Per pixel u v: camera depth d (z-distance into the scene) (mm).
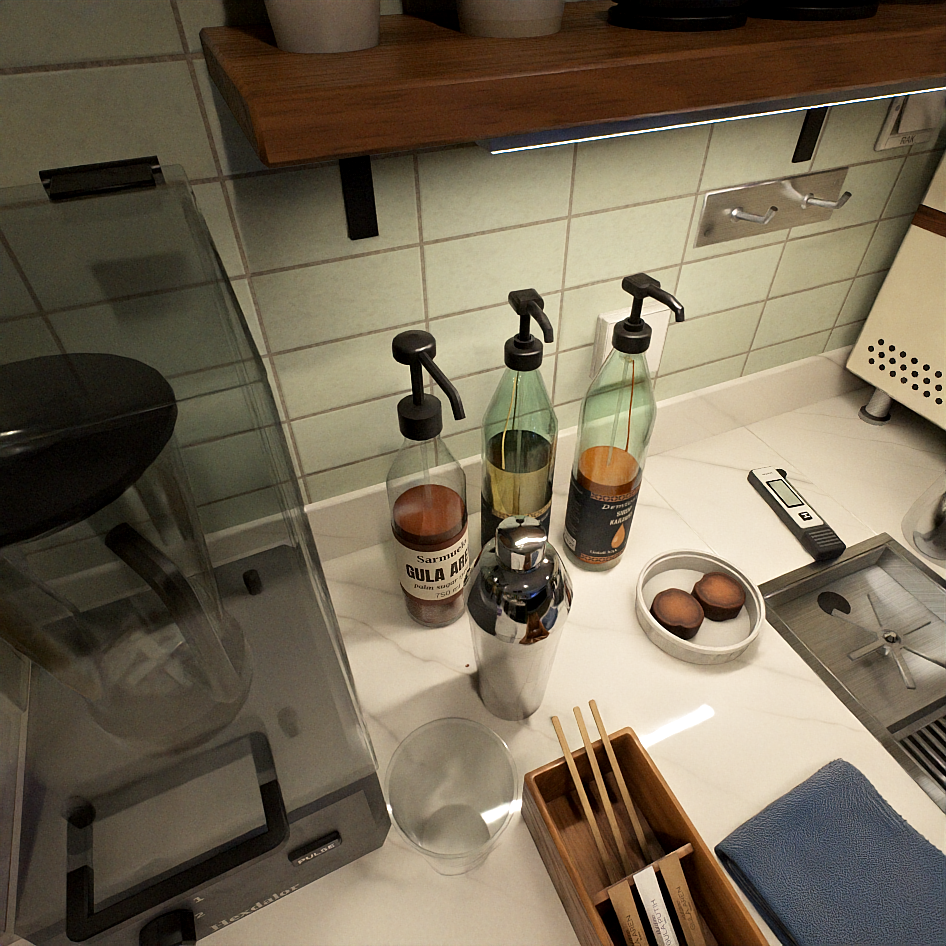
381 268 543
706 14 353
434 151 499
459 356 637
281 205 478
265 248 494
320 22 307
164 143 424
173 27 388
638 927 422
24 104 383
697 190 627
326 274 527
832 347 896
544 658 508
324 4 302
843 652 673
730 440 890
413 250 545
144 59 392
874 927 451
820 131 643
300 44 315
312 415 610
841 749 565
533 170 543
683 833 458
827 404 951
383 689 614
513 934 466
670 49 312
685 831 454
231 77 286
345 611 682
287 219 487
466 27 355
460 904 481
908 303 781
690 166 606
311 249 509
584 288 647
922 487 814
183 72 404
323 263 520
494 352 652
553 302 642
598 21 390
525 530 450
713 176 624
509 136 305
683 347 767
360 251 526
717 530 763
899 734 585
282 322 538
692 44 322
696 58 310
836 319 858
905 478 827
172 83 405
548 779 491
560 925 470
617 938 458
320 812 407
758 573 714
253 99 248
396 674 625
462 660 636
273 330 539
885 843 490
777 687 610
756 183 652
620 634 656
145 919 393
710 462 856
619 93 306
